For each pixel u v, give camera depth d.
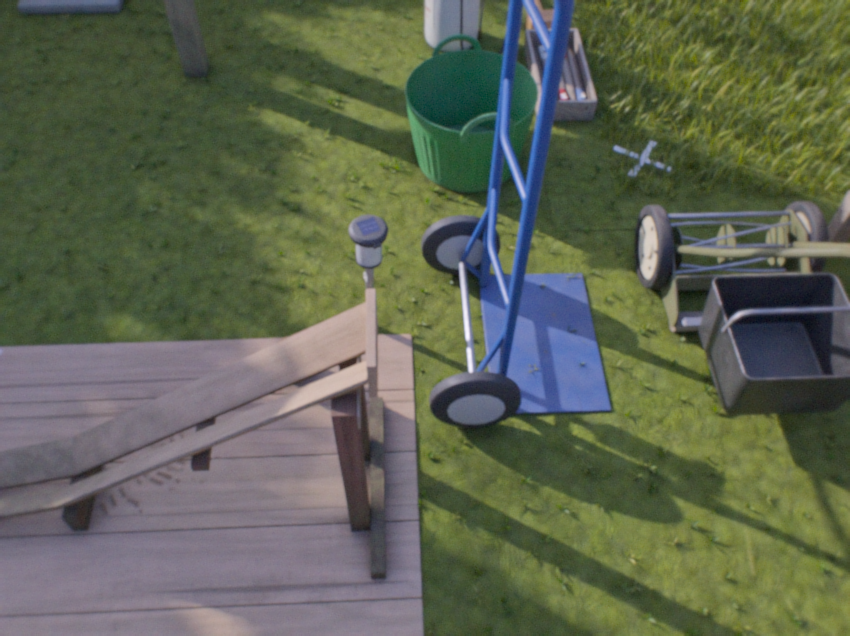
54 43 2.632
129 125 2.386
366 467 1.711
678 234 1.950
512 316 1.528
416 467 1.713
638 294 2.015
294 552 1.595
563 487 1.692
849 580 1.579
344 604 1.534
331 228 2.140
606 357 1.896
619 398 1.828
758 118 2.381
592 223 2.160
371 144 2.347
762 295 1.785
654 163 2.306
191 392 1.463
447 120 2.369
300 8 2.773
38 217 2.151
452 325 1.948
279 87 2.505
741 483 1.703
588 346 1.907
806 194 2.239
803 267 1.924
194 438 1.412
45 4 2.709
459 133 2.017
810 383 1.597
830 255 1.387
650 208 1.930
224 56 2.600
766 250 1.515
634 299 2.005
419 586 1.557
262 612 1.523
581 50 2.522
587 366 1.872
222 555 1.590
